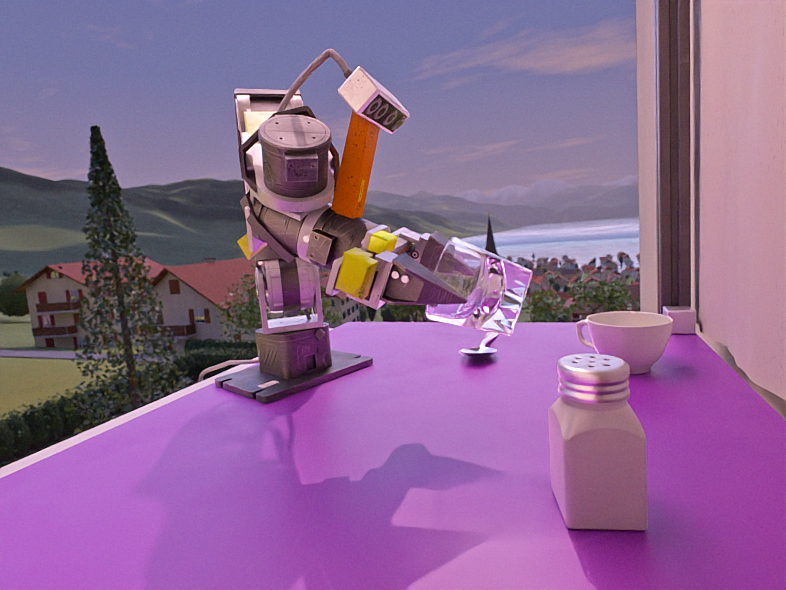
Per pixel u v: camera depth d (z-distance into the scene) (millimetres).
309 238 389
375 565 251
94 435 476
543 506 291
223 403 533
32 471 398
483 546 259
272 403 519
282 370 576
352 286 325
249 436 435
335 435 422
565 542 257
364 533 279
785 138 398
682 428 381
